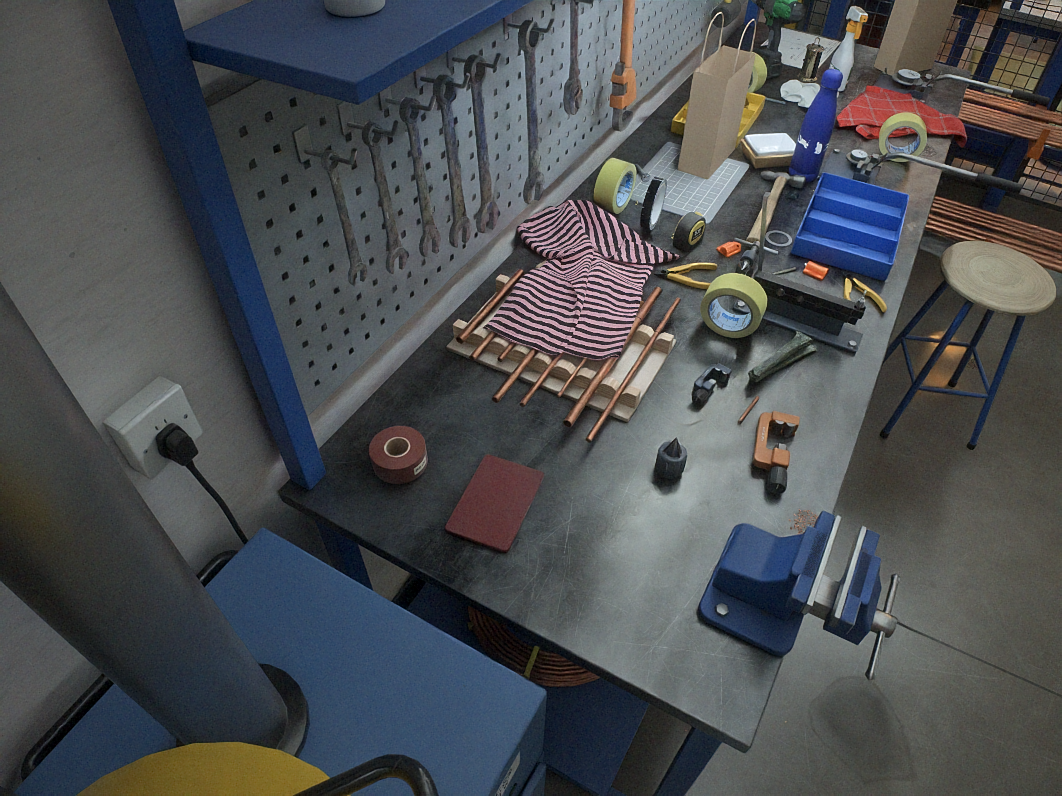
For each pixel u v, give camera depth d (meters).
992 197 2.915
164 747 0.794
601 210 1.532
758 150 1.702
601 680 1.550
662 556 1.016
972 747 1.602
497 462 1.114
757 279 1.329
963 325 2.600
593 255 1.465
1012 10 2.668
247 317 0.829
